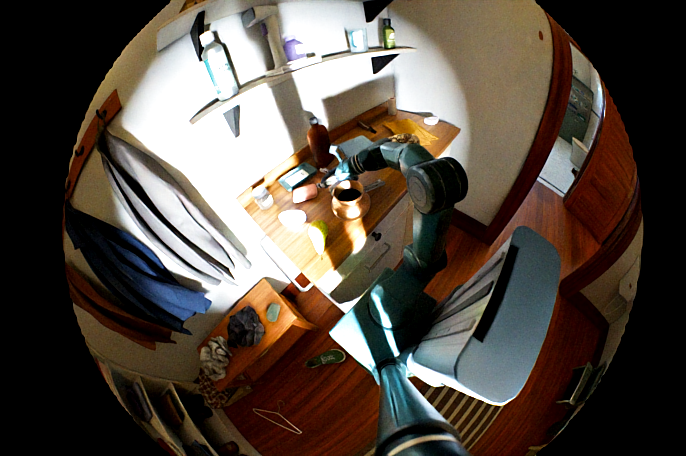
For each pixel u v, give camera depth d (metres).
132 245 0.346
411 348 0.364
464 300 0.242
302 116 0.706
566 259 1.056
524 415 0.471
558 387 0.452
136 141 0.266
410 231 1.116
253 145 0.617
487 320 0.283
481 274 0.218
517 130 0.671
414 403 0.101
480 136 0.867
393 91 1.031
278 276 1.104
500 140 0.788
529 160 0.704
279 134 0.675
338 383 0.953
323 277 0.493
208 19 0.183
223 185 0.600
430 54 0.697
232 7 0.190
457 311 0.230
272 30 0.317
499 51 0.439
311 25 0.456
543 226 1.312
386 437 0.063
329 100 0.754
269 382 0.971
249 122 0.555
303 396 0.910
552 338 0.752
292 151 0.767
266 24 0.296
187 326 0.676
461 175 0.277
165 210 0.355
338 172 0.539
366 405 0.846
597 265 0.521
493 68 0.534
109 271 0.216
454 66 0.670
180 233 0.432
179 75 0.272
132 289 0.311
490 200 1.098
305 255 0.536
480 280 0.221
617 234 0.316
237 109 0.383
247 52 0.387
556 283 0.127
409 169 0.315
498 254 0.201
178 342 0.641
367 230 0.558
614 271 0.344
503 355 0.108
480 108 0.750
